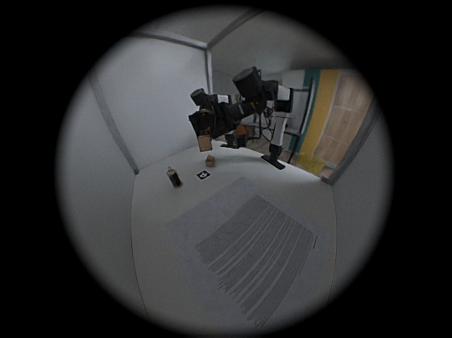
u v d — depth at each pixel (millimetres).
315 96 1135
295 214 265
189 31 471
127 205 283
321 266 110
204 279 138
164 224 261
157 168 594
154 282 111
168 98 520
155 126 563
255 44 767
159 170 568
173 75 438
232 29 230
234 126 246
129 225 227
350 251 82
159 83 412
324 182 371
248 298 98
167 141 696
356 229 99
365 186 121
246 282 129
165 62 343
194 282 130
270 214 284
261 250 192
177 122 678
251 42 732
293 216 260
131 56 190
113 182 249
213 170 531
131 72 252
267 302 84
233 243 218
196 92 270
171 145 740
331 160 1482
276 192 365
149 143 587
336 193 273
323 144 1520
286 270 134
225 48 920
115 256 100
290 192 355
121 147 415
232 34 591
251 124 1931
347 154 232
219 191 395
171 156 757
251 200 344
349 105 722
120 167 353
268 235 225
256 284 122
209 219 287
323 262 116
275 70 1561
